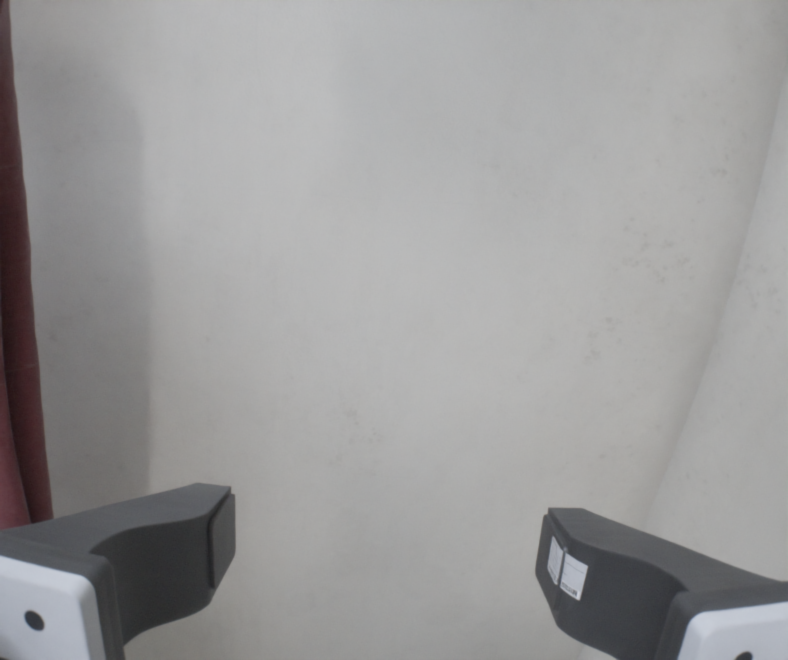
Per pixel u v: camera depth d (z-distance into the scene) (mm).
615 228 552
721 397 595
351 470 621
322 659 740
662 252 568
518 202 532
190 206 499
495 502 662
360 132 493
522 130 507
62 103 448
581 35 479
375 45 466
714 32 487
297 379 574
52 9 415
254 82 466
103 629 63
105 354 540
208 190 496
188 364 554
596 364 608
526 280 562
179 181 489
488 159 514
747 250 571
